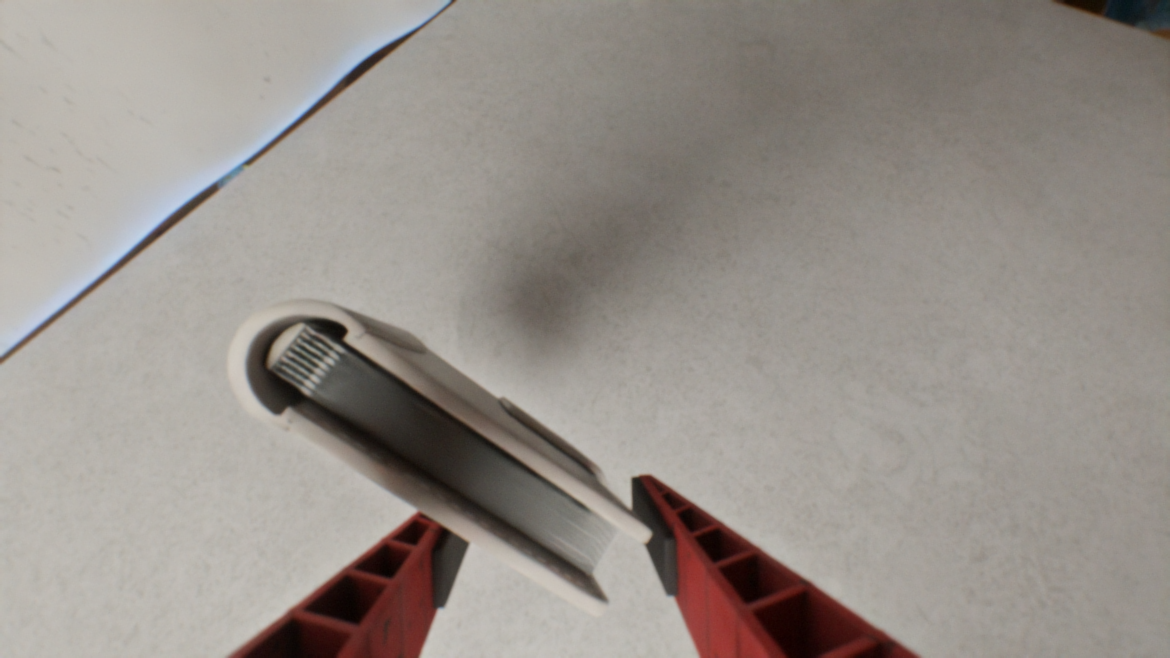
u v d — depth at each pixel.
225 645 0.212
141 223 0.300
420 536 0.080
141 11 0.244
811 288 0.281
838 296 0.278
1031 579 0.217
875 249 0.291
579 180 0.317
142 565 0.227
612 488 0.237
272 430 0.252
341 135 0.338
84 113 0.250
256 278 0.291
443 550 0.072
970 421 0.247
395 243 0.299
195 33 0.268
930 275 0.283
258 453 0.247
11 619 0.218
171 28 0.258
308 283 0.289
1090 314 0.270
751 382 0.258
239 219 0.310
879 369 0.259
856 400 0.253
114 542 0.231
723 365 0.262
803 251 0.291
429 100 0.351
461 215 0.307
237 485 0.241
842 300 0.277
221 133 0.308
